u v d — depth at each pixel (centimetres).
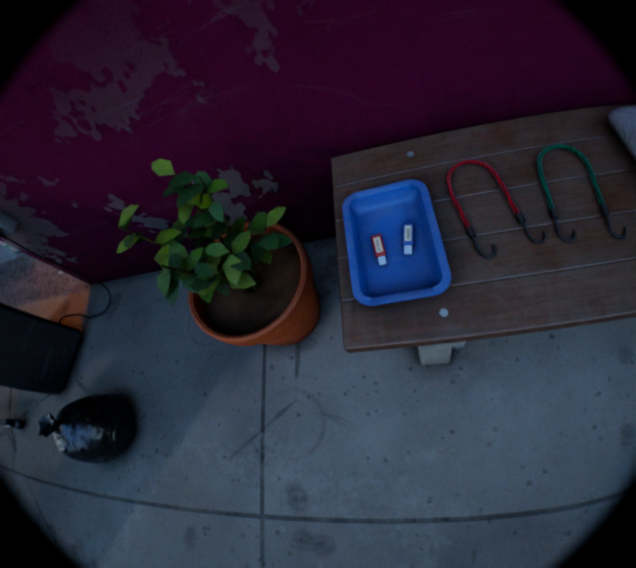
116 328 127.0
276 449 91.3
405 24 51.0
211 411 101.5
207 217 62.8
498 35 51.8
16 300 157.6
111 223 100.2
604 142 51.4
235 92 62.2
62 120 63.6
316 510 82.0
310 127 71.1
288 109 66.6
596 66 54.6
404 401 86.6
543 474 70.3
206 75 58.4
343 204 58.5
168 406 106.6
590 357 76.7
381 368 91.7
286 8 48.3
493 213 52.7
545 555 62.6
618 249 44.4
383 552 73.7
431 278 51.2
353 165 65.3
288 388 97.3
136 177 82.3
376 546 74.7
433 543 71.5
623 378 72.1
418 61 57.3
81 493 103.1
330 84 61.6
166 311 122.5
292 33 52.2
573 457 69.5
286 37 52.8
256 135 72.5
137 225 102.1
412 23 50.8
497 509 70.5
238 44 53.4
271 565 79.2
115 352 122.4
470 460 76.5
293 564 78.0
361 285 52.1
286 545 80.4
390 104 66.1
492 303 47.4
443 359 83.7
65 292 145.8
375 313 52.1
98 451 93.6
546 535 64.6
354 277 52.3
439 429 81.5
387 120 69.9
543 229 49.2
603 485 64.5
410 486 78.2
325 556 76.8
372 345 50.3
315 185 88.8
